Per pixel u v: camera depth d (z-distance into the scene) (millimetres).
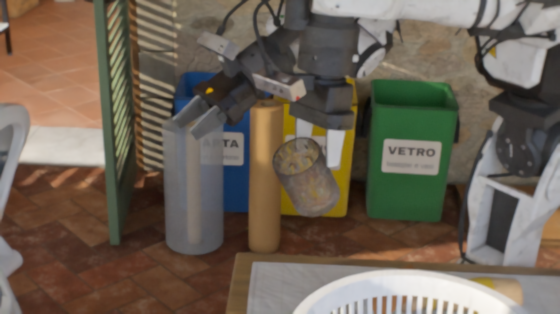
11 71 5000
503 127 1558
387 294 973
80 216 3231
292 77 1076
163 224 3187
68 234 3094
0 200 1704
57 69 5062
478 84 3400
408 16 1111
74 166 3686
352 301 960
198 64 3422
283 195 3249
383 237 3134
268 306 1366
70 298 2685
